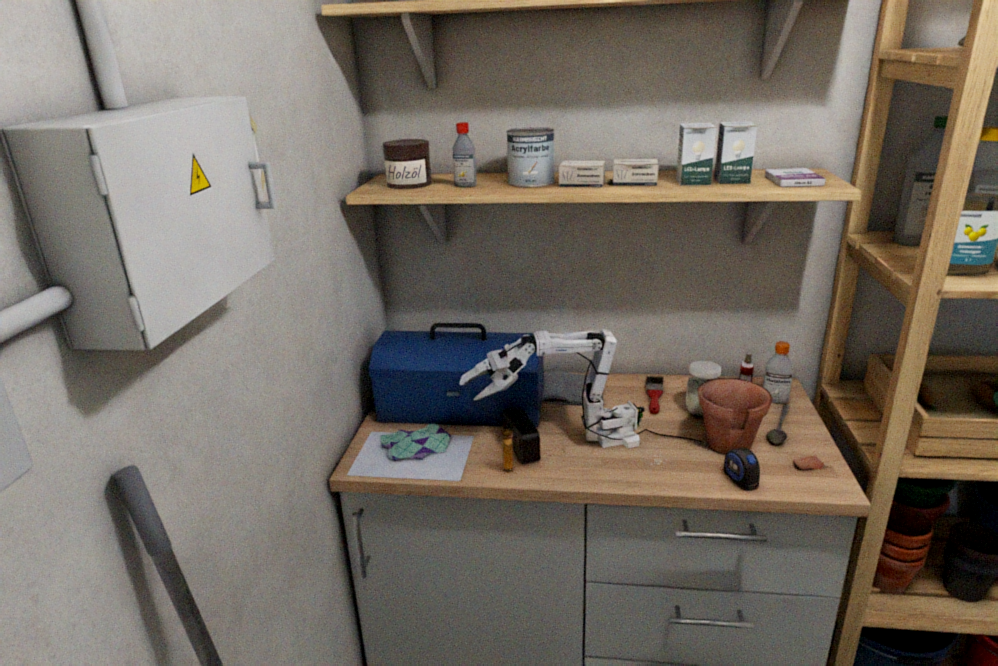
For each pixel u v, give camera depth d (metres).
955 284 1.226
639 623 1.495
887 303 1.627
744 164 1.386
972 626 1.497
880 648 1.631
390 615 1.579
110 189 0.631
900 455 1.333
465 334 1.614
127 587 0.803
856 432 1.489
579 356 1.783
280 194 1.180
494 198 1.398
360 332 1.605
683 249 1.635
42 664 0.679
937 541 1.742
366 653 1.640
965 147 1.097
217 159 0.810
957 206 1.135
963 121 1.083
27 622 0.660
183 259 0.746
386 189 1.482
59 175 0.628
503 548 1.456
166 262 0.716
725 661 1.509
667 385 1.714
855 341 1.674
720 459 1.416
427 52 1.463
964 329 1.629
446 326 1.575
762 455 1.423
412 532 1.469
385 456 1.470
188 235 0.755
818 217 1.566
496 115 1.562
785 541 1.360
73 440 0.715
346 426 1.523
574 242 1.661
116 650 0.786
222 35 0.987
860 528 1.435
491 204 1.648
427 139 1.604
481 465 1.428
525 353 1.358
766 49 1.414
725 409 1.365
